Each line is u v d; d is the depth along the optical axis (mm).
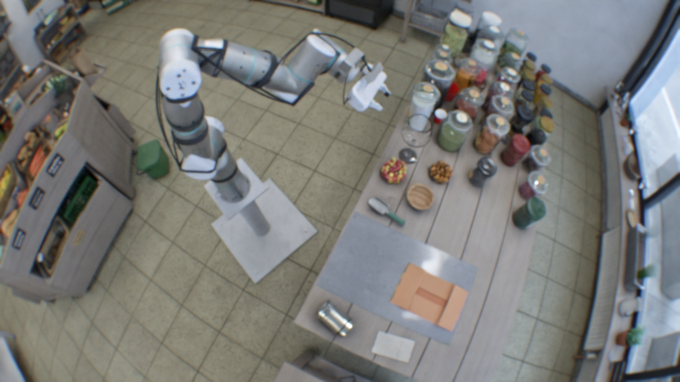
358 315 927
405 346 878
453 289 946
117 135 1778
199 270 1707
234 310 1615
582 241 1812
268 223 1799
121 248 1735
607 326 1222
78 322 1460
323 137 2136
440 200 1106
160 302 1602
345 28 2726
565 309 1600
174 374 1412
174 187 1947
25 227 971
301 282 1702
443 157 1189
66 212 1392
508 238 1042
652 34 1223
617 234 1512
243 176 1259
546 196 1971
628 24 1396
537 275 1715
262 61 745
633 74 1673
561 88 2502
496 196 1118
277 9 2900
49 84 1352
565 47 2113
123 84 2441
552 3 1835
